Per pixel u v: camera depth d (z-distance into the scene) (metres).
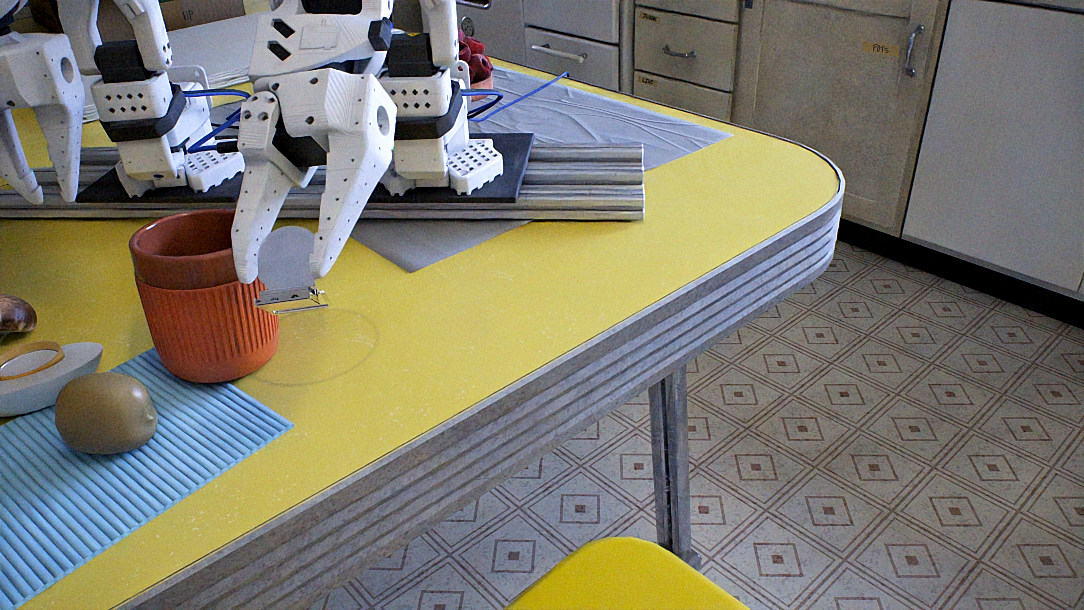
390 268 0.622
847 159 2.025
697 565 1.047
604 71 2.446
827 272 2.081
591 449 1.554
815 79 2.006
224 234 0.517
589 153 0.751
